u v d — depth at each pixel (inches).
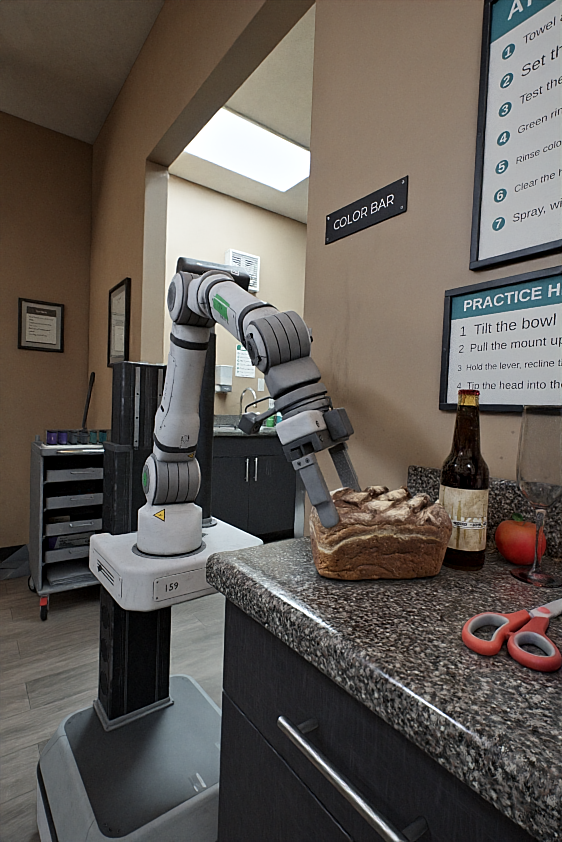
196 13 65.09
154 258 85.53
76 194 117.39
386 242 35.16
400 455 33.86
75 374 119.66
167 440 35.74
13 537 112.92
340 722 16.05
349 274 38.54
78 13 78.71
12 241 109.29
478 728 10.84
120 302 94.62
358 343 37.59
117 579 34.47
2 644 74.91
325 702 16.72
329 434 20.46
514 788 9.82
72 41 84.93
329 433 20.43
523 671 13.36
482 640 14.22
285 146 115.74
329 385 40.56
